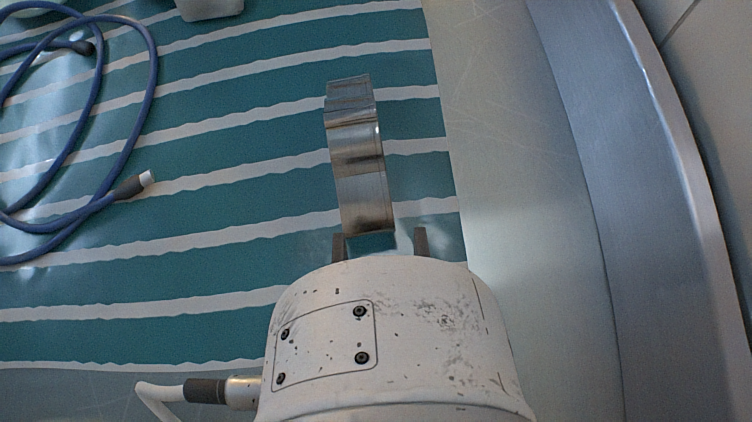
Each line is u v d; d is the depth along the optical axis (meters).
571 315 0.222
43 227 0.241
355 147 0.203
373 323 0.110
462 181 0.245
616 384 0.209
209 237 0.242
